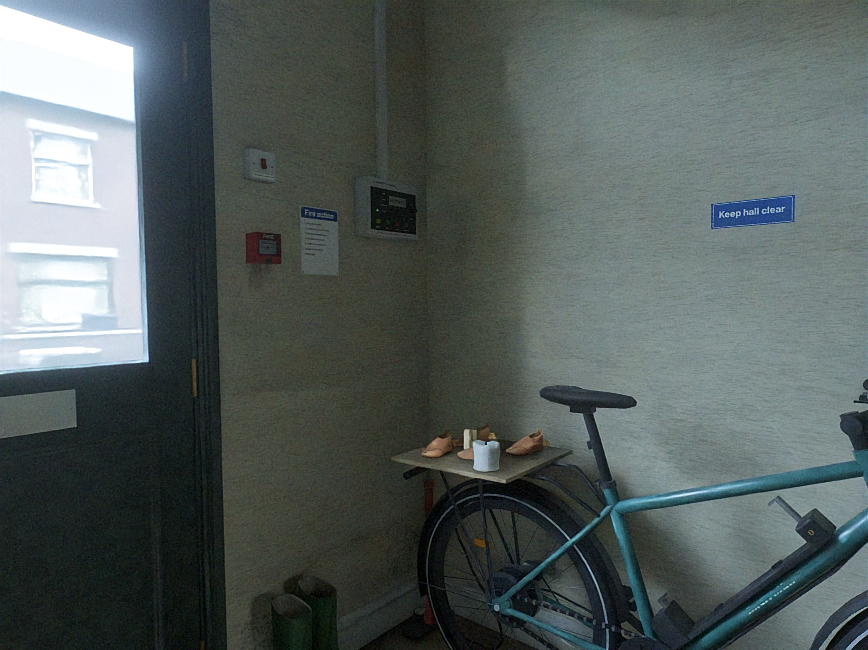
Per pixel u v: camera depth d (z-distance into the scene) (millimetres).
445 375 2248
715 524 1634
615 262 1790
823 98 1431
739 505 1592
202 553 1579
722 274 1596
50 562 1305
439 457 1718
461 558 2234
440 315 2252
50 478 1301
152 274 1460
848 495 1432
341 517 1966
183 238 1520
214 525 1589
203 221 1545
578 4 1833
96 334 1380
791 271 1490
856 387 1412
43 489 1291
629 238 1759
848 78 1397
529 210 1978
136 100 1434
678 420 1688
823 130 1434
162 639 1500
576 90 1849
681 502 1368
